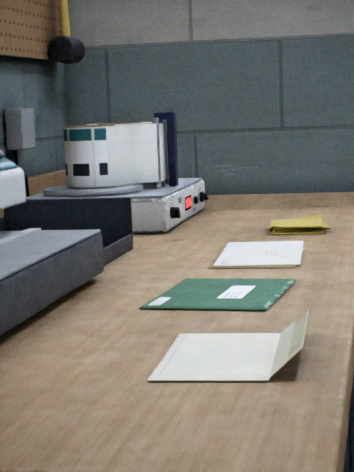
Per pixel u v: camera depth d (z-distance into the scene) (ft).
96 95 8.255
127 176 6.087
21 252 3.678
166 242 5.417
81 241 4.035
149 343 3.139
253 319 3.425
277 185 8.082
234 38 8.007
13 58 7.138
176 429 2.300
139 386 2.664
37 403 2.546
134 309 3.672
